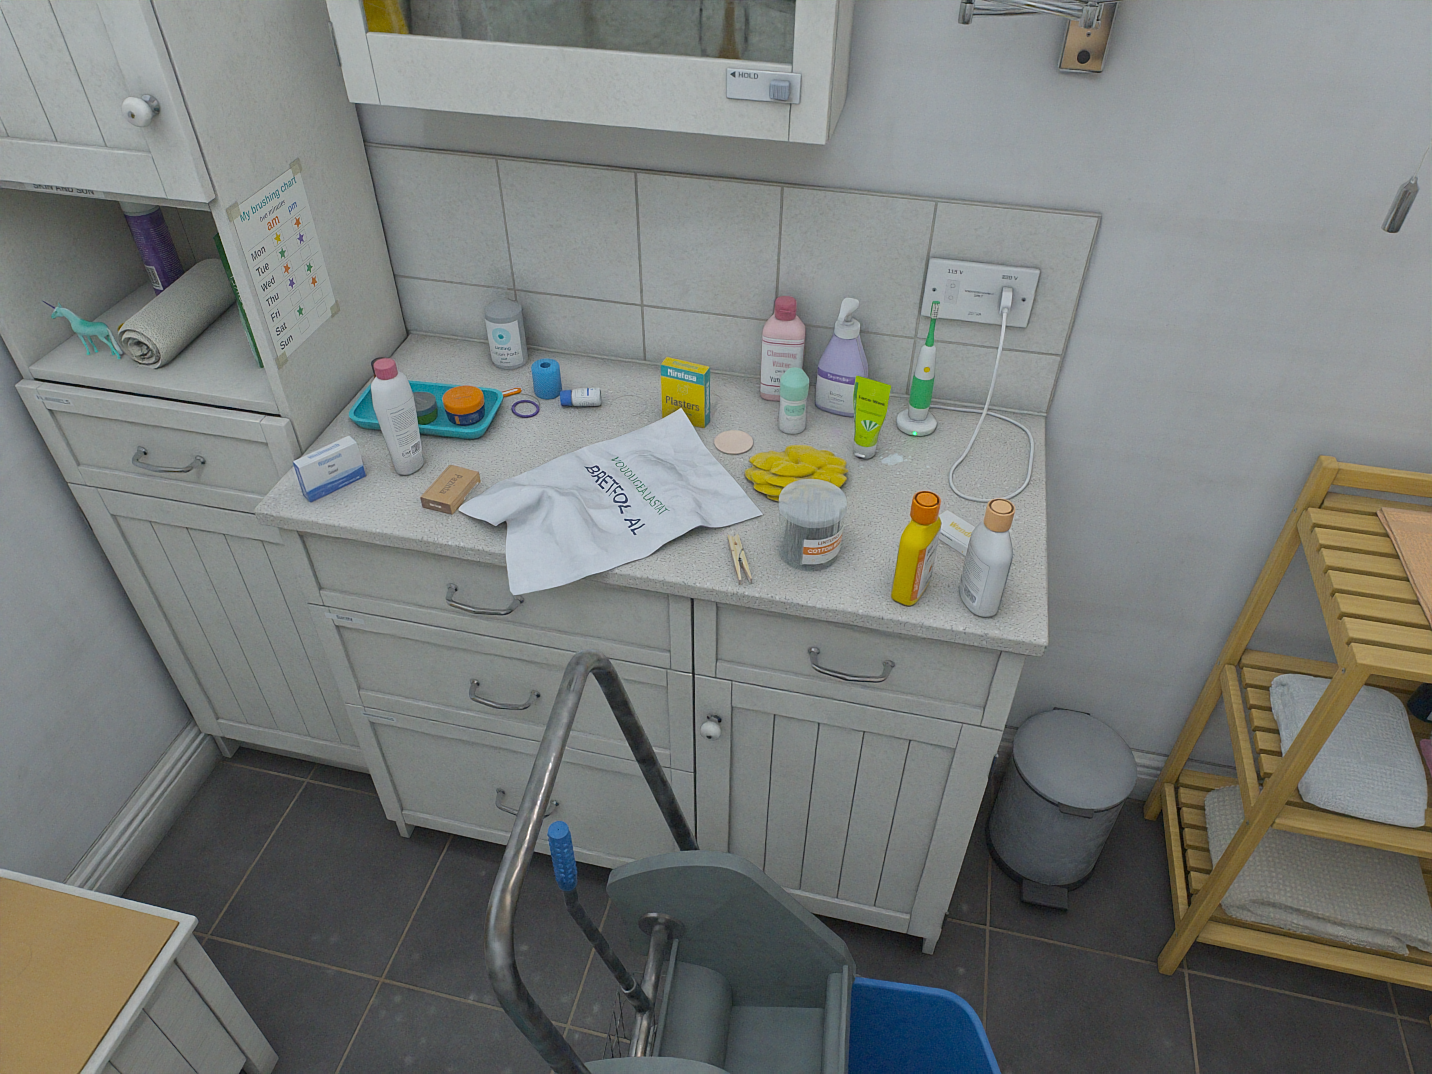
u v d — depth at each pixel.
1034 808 1.720
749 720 1.424
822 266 1.419
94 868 1.758
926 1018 1.334
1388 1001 1.694
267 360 1.325
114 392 1.582
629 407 1.501
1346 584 1.295
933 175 1.310
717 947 1.193
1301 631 1.649
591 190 1.425
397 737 1.669
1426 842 1.389
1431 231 1.216
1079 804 1.659
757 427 1.464
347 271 1.458
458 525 1.301
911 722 1.336
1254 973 1.729
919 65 1.228
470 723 1.580
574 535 1.247
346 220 1.436
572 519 1.257
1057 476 1.564
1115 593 1.687
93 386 1.434
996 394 1.486
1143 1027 1.661
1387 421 1.383
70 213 1.471
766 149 1.338
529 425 1.466
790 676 1.333
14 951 1.284
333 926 1.787
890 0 1.190
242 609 1.683
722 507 1.324
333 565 1.414
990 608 1.168
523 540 1.274
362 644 1.521
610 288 1.521
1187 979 1.722
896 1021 1.351
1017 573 1.237
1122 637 1.746
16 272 1.399
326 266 1.406
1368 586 1.293
